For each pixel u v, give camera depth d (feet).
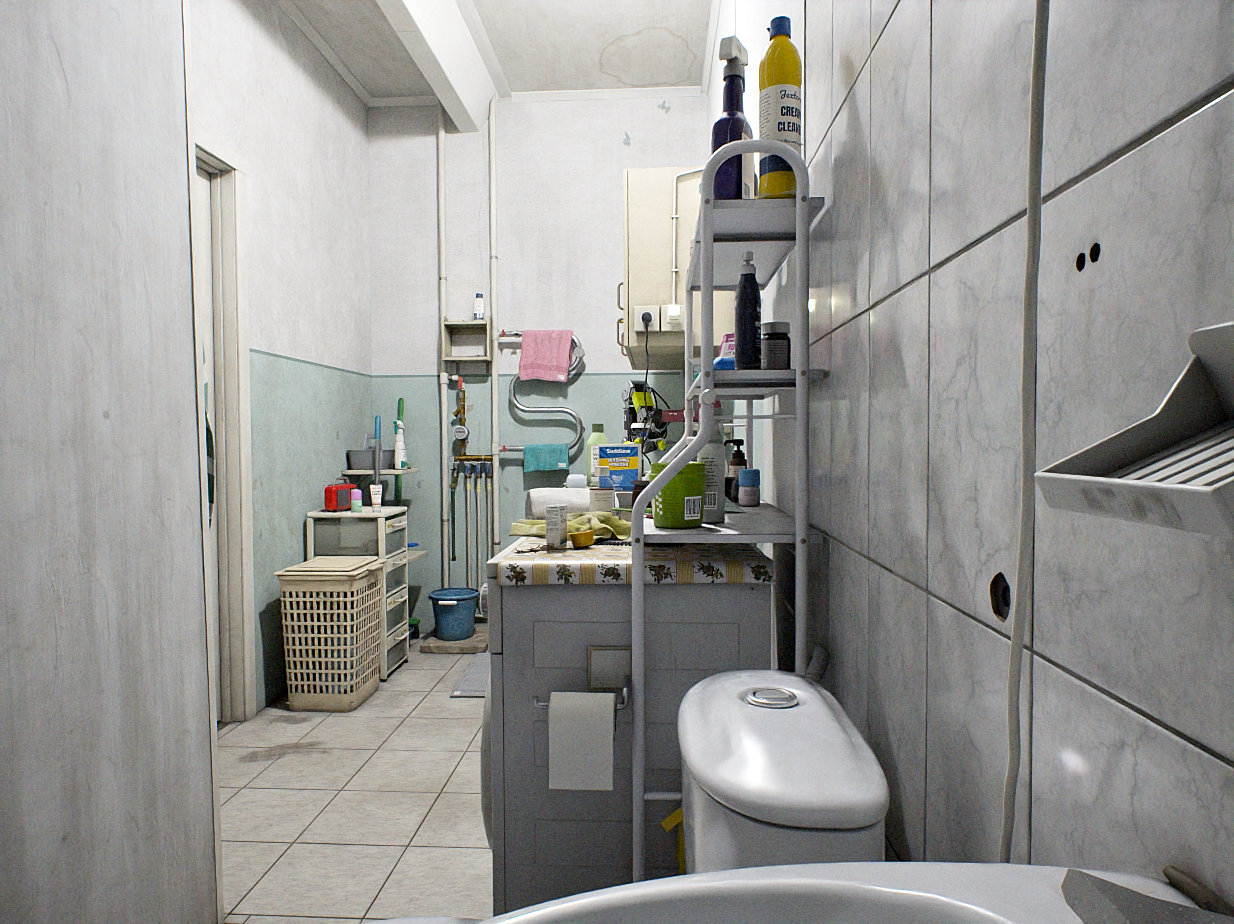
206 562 5.387
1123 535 1.392
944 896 1.183
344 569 9.717
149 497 4.815
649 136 13.315
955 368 2.175
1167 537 1.272
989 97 1.946
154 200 4.926
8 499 3.772
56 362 4.095
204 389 5.603
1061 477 1.049
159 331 4.952
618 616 4.020
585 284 13.459
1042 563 1.684
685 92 13.206
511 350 13.574
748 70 7.332
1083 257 1.542
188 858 5.124
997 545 1.908
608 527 4.774
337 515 10.960
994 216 1.920
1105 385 1.446
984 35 1.974
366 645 10.506
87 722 4.253
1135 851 1.360
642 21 11.096
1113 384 1.421
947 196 2.229
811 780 2.096
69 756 4.119
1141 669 1.341
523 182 13.473
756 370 3.814
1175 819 1.254
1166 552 1.274
